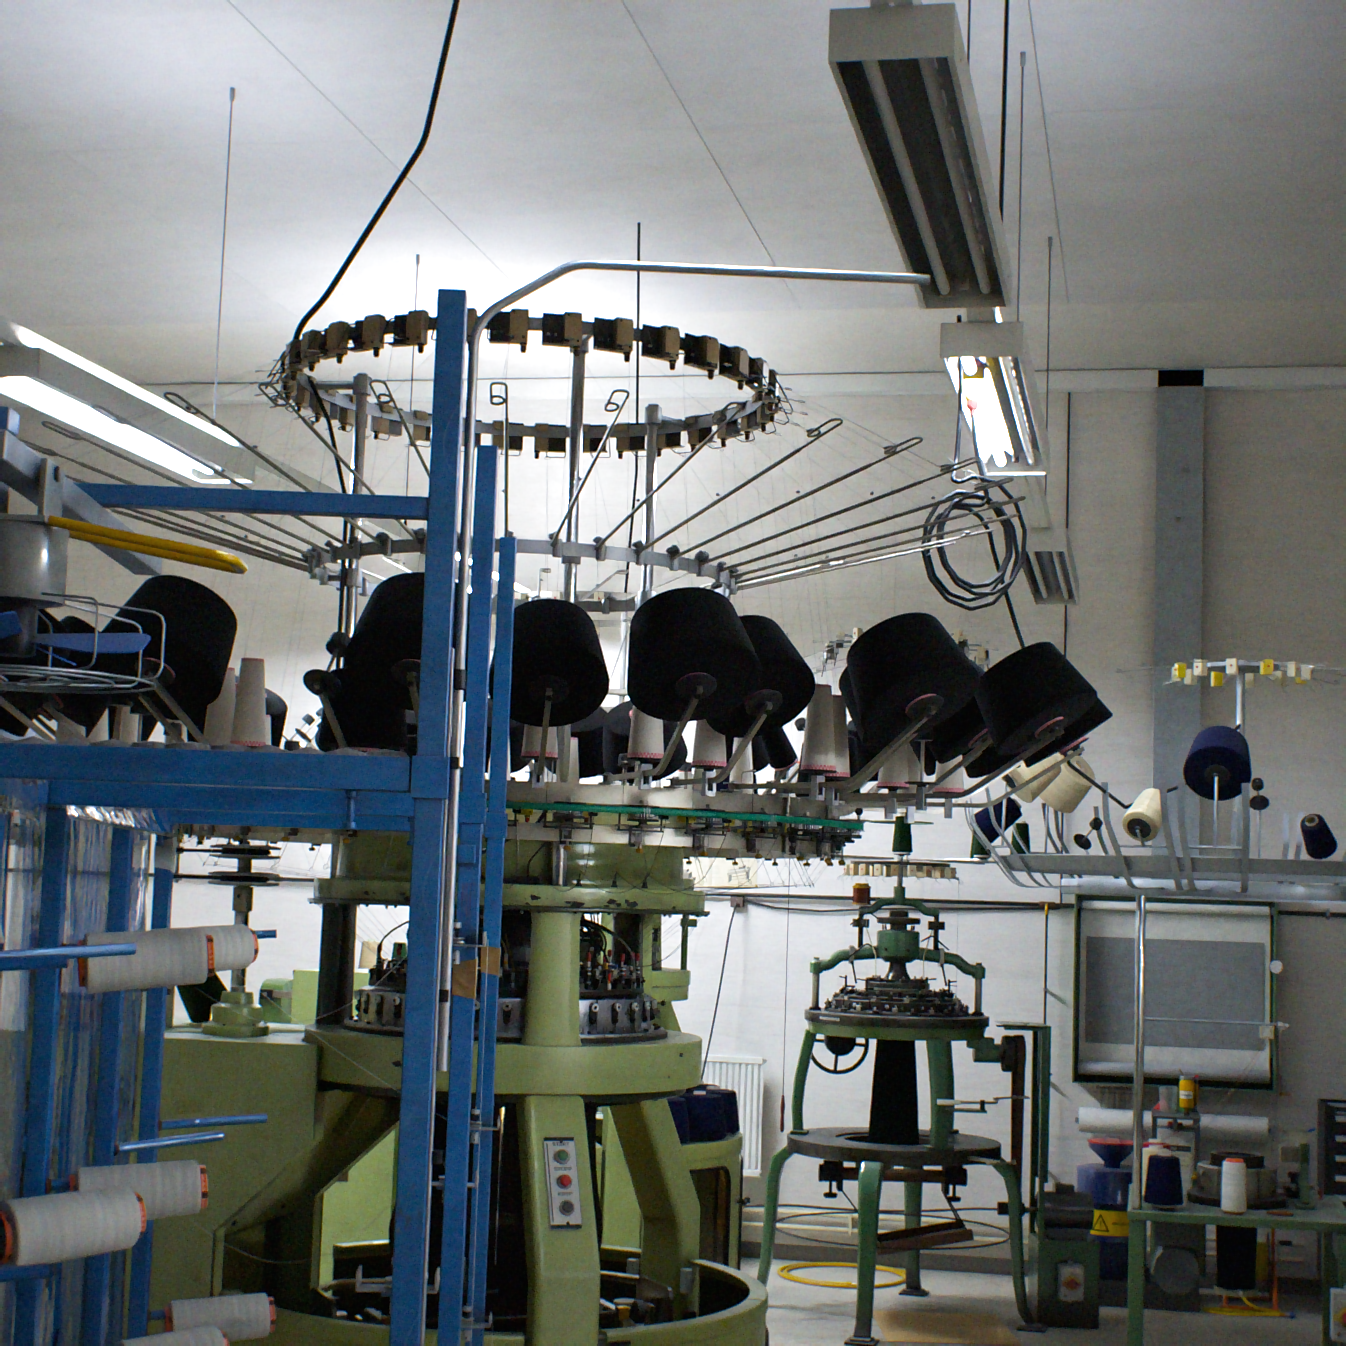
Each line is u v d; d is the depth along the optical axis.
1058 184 8.524
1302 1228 7.102
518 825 4.510
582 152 8.341
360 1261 5.657
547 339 4.801
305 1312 5.584
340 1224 8.334
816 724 4.487
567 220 9.191
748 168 8.459
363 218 9.259
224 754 2.086
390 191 5.517
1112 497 11.617
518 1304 5.114
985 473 7.164
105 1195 2.645
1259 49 7.128
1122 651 11.521
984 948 11.504
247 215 9.272
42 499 1.856
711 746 4.463
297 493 2.119
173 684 4.149
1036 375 11.667
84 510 2.045
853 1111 11.553
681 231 9.290
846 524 11.893
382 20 7.134
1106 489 11.628
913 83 3.906
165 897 3.672
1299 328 10.679
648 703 4.083
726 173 8.527
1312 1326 10.166
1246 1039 11.094
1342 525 11.361
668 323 10.985
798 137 8.097
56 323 11.197
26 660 4.373
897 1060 10.104
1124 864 6.973
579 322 4.794
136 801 2.823
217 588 12.600
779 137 8.104
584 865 4.583
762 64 7.400
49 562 1.857
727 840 4.691
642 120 7.974
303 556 5.218
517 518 12.277
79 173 8.793
